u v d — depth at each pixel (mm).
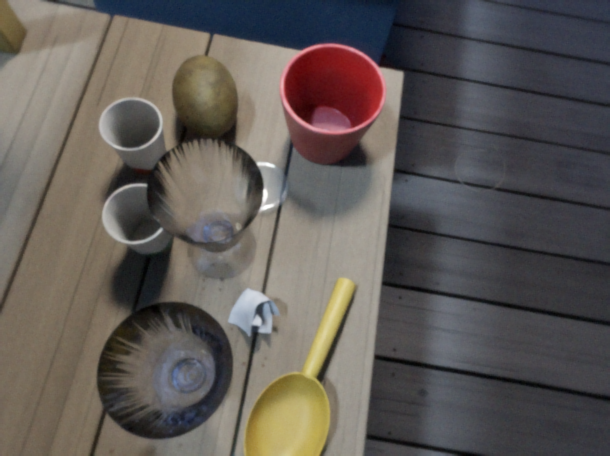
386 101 602
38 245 502
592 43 1697
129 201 473
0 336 470
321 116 576
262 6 760
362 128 476
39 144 540
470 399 1252
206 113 505
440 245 1387
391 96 605
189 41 605
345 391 481
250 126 573
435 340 1294
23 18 594
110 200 449
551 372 1294
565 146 1551
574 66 1654
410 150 1484
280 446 454
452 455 1204
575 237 1437
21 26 573
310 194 550
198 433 456
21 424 446
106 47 591
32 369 462
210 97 504
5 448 438
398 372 1258
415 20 1661
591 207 1477
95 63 590
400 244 1377
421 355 1277
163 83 581
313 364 454
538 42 1677
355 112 561
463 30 1665
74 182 529
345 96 559
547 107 1588
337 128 573
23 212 513
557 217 1454
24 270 492
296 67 502
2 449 438
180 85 511
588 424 1258
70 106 560
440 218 1418
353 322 505
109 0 801
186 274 506
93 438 448
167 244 492
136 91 574
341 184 558
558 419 1255
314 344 462
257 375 478
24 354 466
